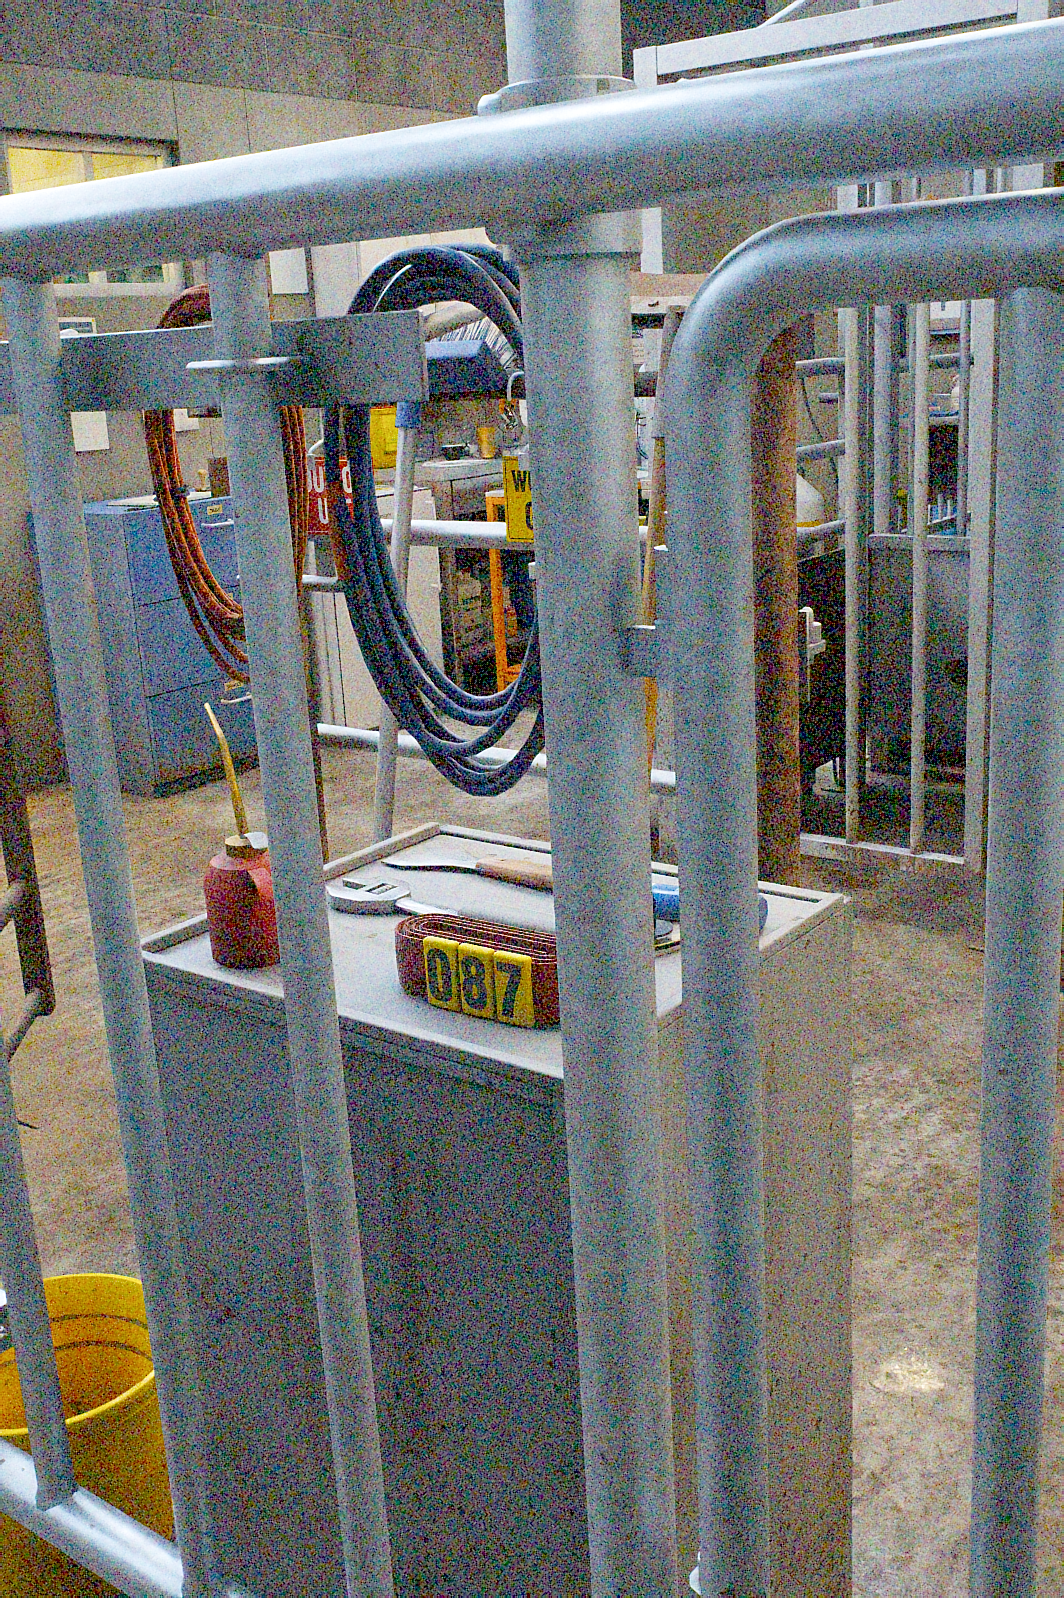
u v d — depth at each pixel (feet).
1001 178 16.543
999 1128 1.955
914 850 11.425
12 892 8.792
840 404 14.456
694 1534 4.128
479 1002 3.784
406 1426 4.046
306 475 2.904
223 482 7.962
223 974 4.058
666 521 2.215
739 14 26.213
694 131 1.824
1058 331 1.681
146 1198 3.164
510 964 3.696
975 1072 9.523
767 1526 2.434
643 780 2.396
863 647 15.079
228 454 2.470
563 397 2.203
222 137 18.067
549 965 3.676
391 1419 4.077
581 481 2.231
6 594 16.575
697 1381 2.373
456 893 4.674
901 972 11.042
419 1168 3.760
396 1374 4.016
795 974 4.187
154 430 3.051
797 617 6.631
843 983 4.432
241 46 18.112
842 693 15.001
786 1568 4.624
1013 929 1.876
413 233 2.173
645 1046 2.496
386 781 7.472
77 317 16.821
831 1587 4.915
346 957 4.231
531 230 2.110
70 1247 8.204
